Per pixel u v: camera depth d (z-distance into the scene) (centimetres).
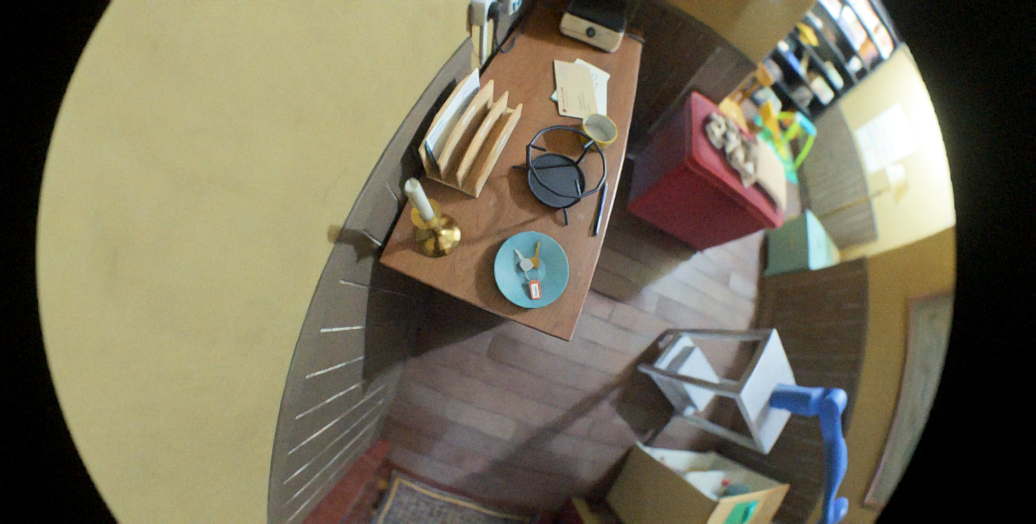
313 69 20.5
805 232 109.1
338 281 41.6
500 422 120.6
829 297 78.6
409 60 36.2
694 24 66.0
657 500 79.5
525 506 110.7
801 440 61.2
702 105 88.6
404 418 118.1
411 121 45.3
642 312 135.0
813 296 92.3
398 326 90.7
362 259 48.9
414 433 116.8
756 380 59.4
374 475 88.0
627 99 65.8
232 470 19.8
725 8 51.2
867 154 67.2
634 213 140.4
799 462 54.0
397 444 114.7
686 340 118.2
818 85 102.7
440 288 53.0
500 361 126.7
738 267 144.7
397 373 111.7
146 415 7.4
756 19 45.5
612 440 120.4
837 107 96.1
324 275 38.1
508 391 124.0
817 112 126.9
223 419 19.7
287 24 14.1
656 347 131.6
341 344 50.8
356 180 38.8
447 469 113.6
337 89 25.6
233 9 8.1
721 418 123.8
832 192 118.9
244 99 14.6
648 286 138.1
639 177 135.3
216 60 9.7
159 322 11.0
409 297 92.3
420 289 103.1
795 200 165.4
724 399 126.4
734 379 129.3
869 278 48.8
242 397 23.8
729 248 146.8
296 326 34.9
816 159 139.8
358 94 29.7
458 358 125.9
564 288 52.3
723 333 89.5
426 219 42.2
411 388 121.5
